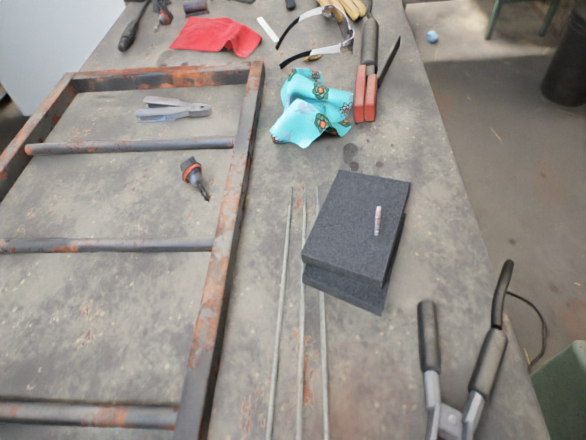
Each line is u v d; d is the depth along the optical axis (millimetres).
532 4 2451
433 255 371
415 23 2491
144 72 603
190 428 270
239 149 461
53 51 1733
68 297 379
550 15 2148
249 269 380
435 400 274
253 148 495
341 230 341
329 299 351
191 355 304
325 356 315
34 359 341
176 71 596
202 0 771
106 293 378
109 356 336
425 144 473
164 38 732
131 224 434
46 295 383
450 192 420
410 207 412
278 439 283
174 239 387
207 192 455
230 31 686
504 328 320
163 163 497
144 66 668
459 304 337
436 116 506
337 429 284
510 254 1340
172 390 313
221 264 357
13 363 340
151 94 607
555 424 576
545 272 1283
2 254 423
